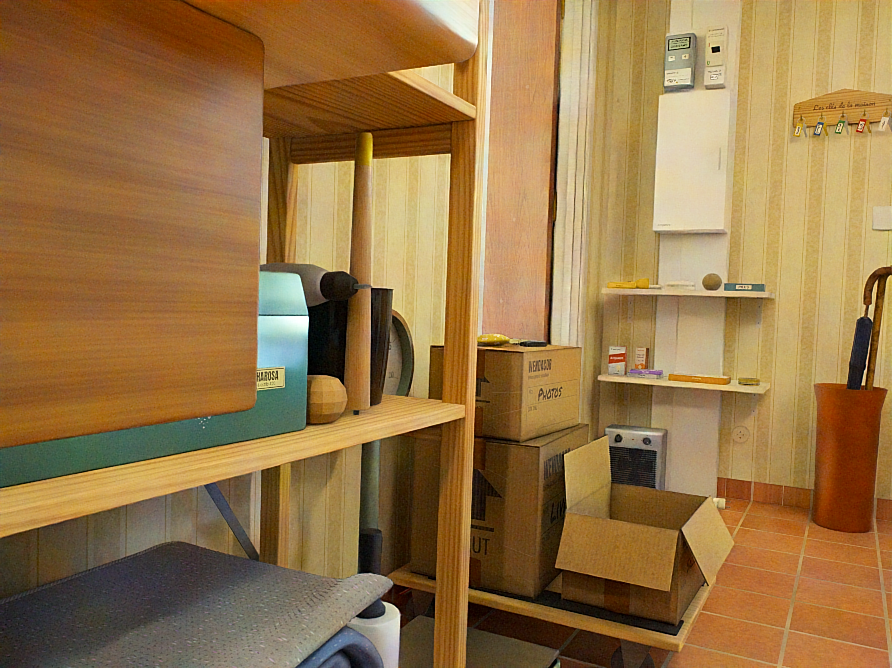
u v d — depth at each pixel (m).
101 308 0.112
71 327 0.108
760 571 2.068
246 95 0.136
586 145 2.779
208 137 0.129
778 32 2.761
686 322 2.882
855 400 2.434
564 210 2.818
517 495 1.472
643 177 3.005
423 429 1.117
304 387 0.819
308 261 1.401
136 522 1.088
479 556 1.512
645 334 3.016
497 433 1.504
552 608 1.437
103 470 0.608
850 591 1.941
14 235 0.100
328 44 0.144
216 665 0.694
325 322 0.977
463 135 1.069
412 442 1.774
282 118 1.091
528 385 1.495
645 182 3.002
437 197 1.819
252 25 0.135
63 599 0.840
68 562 0.995
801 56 2.727
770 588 1.943
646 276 3.009
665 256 2.913
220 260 0.133
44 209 0.104
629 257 3.039
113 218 0.113
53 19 0.103
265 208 1.292
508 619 1.696
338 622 0.796
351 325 0.930
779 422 2.791
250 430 0.752
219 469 0.657
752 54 2.804
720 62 2.697
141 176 0.117
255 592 0.881
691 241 2.866
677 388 2.904
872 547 2.319
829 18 2.682
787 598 1.878
